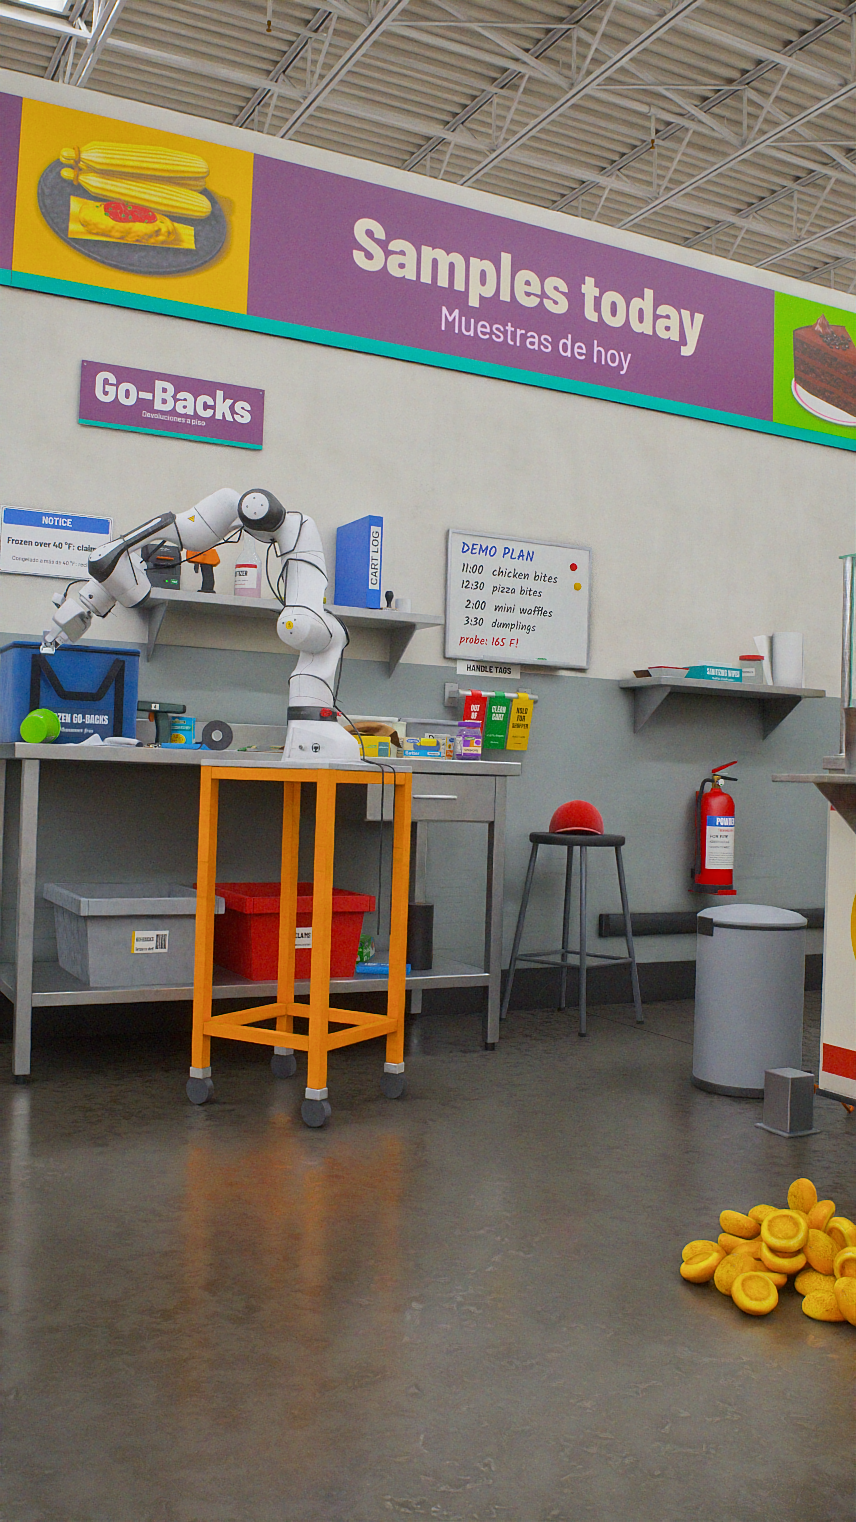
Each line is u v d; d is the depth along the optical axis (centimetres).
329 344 434.7
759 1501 144.6
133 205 404.0
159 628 396.3
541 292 473.5
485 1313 197.0
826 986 293.6
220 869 417.7
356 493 440.4
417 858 442.0
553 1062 381.1
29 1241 220.1
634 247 494.7
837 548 541.7
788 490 529.4
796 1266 206.5
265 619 425.2
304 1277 209.2
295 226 429.2
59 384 394.7
